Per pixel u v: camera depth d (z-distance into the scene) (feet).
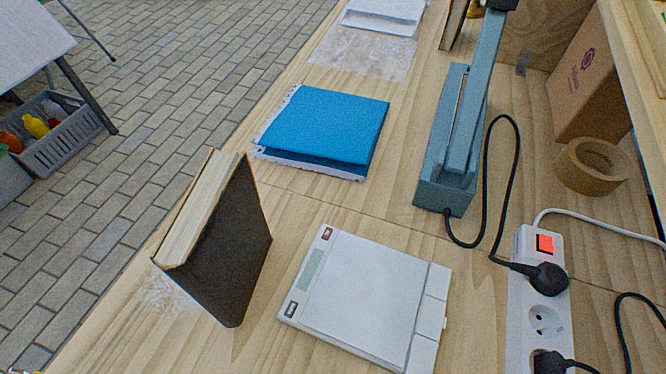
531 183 1.827
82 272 4.051
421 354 1.244
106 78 6.575
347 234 1.548
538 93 2.327
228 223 1.068
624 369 1.265
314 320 1.308
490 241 1.604
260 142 1.872
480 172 1.876
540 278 1.285
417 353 1.246
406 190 1.797
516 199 1.759
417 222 1.671
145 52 7.149
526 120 2.150
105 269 4.076
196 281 0.938
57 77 6.600
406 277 1.418
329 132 1.915
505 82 2.407
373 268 1.443
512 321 1.320
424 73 2.478
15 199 4.751
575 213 1.668
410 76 2.454
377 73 2.478
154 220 4.513
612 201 1.751
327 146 1.824
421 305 1.357
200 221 0.927
